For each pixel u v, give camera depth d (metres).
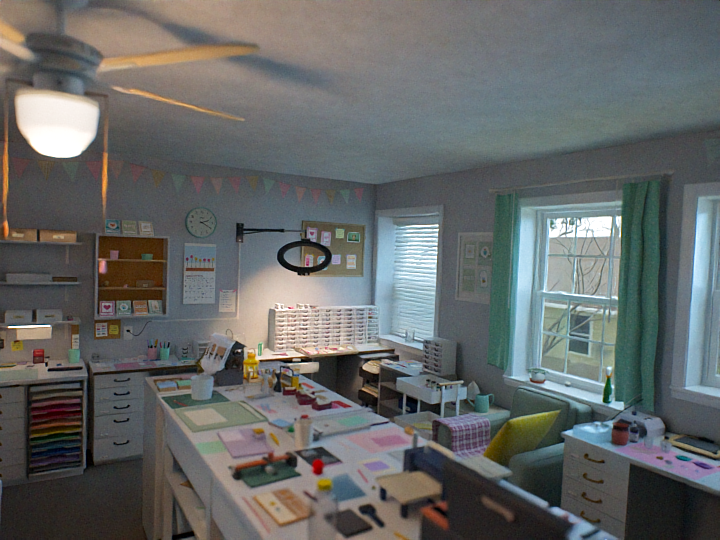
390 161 4.160
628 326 3.051
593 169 3.408
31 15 1.669
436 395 3.563
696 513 2.842
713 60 1.824
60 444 3.711
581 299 3.690
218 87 2.377
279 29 1.719
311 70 2.106
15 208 3.927
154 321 4.491
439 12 1.554
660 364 3.024
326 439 2.221
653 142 3.071
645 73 1.984
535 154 3.644
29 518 3.168
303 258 5.197
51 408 3.677
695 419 2.856
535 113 2.606
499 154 3.697
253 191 4.899
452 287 4.568
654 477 2.701
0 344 3.893
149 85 2.382
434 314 4.756
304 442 2.116
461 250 4.460
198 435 2.207
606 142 3.180
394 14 1.579
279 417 2.486
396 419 3.883
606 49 1.774
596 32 1.644
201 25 1.708
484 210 4.247
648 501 2.685
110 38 1.842
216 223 4.697
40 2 1.574
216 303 4.776
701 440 2.757
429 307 5.158
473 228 4.353
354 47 1.850
